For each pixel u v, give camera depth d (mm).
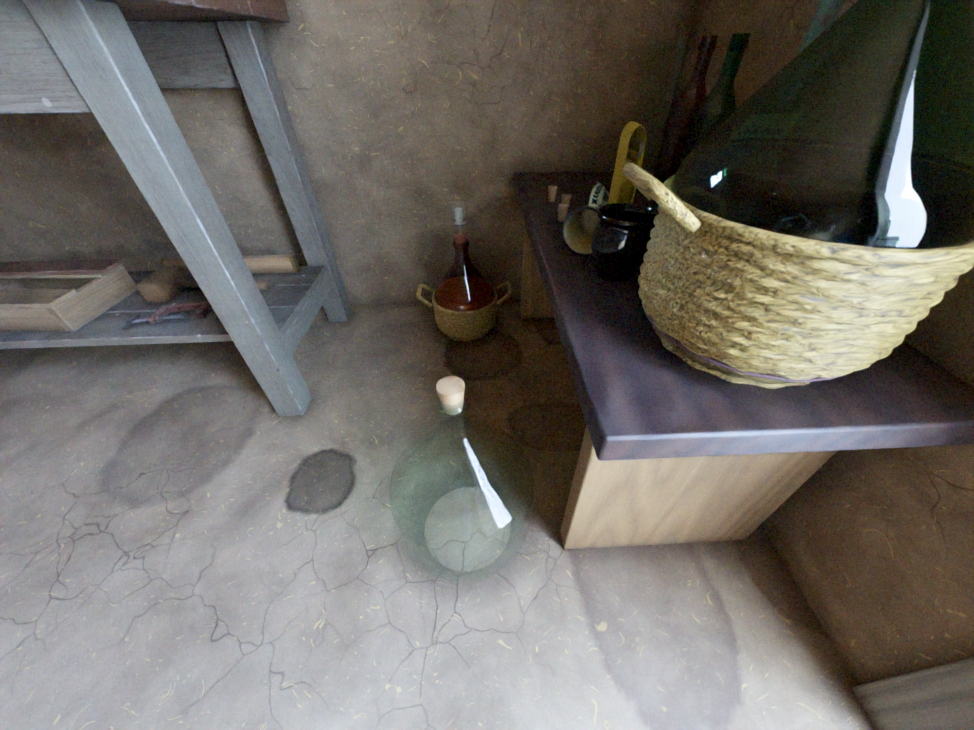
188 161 620
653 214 542
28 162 1053
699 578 676
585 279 590
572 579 676
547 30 920
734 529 690
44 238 1196
